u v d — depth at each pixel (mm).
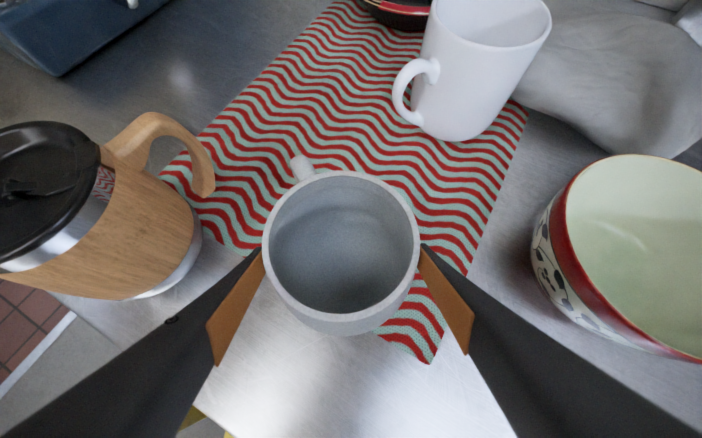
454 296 96
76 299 206
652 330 179
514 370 65
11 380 963
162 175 249
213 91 294
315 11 354
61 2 273
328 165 255
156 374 61
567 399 54
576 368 62
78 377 970
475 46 168
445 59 185
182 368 67
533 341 70
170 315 201
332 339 195
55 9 272
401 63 313
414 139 267
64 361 990
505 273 215
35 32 267
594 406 53
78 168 125
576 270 149
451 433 173
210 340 81
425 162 256
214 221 231
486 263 219
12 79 300
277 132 271
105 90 294
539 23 189
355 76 303
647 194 196
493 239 227
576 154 263
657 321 184
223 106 286
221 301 91
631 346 151
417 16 300
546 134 273
